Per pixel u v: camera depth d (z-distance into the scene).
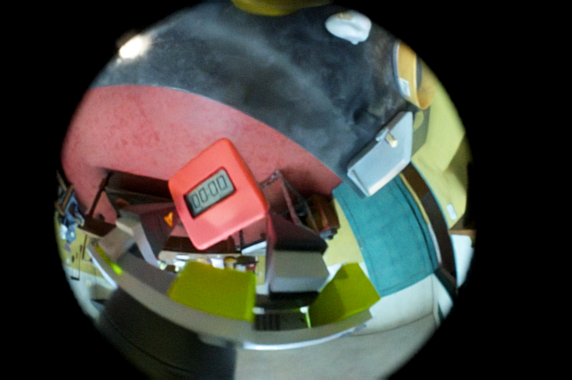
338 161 0.281
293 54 0.081
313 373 0.475
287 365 0.806
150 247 0.054
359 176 0.359
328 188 2.018
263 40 0.061
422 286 0.473
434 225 0.932
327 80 0.114
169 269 2.488
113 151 0.527
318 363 0.670
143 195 0.916
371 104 0.140
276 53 0.080
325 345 1.095
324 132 0.204
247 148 1.101
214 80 0.100
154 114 0.541
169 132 0.728
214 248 1.135
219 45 0.057
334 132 0.205
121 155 0.620
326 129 0.198
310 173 1.593
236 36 0.050
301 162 1.393
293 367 0.726
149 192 1.161
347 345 0.827
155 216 0.060
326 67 0.095
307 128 0.194
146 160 0.826
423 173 0.366
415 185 1.478
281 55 0.083
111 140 0.436
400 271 0.847
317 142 0.224
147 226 0.052
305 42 0.061
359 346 0.647
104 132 0.320
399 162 0.324
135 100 0.349
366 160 0.291
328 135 0.211
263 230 3.037
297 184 1.745
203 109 0.686
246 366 0.848
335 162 0.283
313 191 1.997
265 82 0.118
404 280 0.741
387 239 1.153
